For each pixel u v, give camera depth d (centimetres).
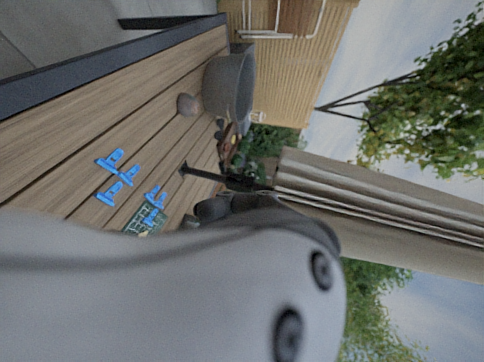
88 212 34.5
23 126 23.2
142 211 49.8
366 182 39.6
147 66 40.2
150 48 39.9
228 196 9.3
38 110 24.2
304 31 163.8
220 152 101.2
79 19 72.3
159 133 49.5
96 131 32.5
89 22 75.8
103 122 33.3
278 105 247.7
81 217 33.4
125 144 39.3
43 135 25.3
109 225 40.1
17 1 56.0
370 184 39.6
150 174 49.8
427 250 37.0
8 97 21.3
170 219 66.8
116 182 39.0
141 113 41.7
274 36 176.1
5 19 54.6
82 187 32.3
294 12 155.3
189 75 57.2
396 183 43.4
